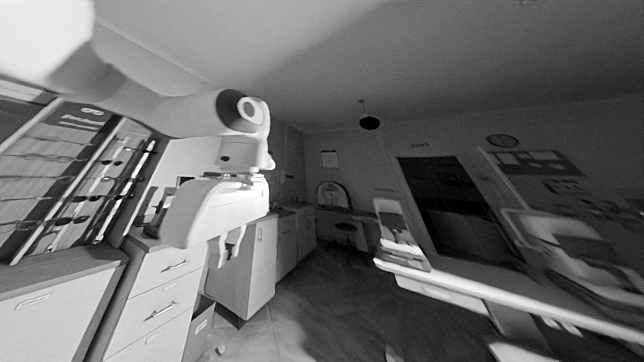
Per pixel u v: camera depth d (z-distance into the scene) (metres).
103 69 0.174
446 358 1.081
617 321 0.663
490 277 0.944
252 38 1.623
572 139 2.280
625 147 2.043
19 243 0.852
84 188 1.086
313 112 3.333
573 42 1.487
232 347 1.080
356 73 2.066
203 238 0.162
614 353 1.174
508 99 2.481
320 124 4.030
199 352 1.004
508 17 1.301
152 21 1.495
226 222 0.195
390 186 3.052
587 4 1.183
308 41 1.624
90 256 0.886
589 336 1.304
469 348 1.156
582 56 1.634
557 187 2.073
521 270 2.284
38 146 0.990
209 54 1.870
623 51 1.554
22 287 0.637
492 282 0.894
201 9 1.363
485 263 2.481
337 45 1.654
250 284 1.324
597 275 0.754
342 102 2.846
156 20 1.483
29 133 0.978
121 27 1.565
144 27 1.562
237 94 0.223
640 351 1.161
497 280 0.917
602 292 0.691
